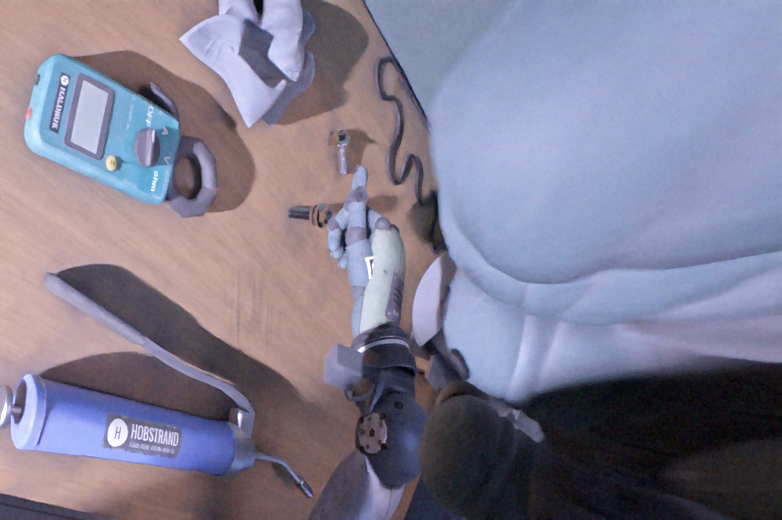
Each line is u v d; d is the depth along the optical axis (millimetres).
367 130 615
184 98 439
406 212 724
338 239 496
